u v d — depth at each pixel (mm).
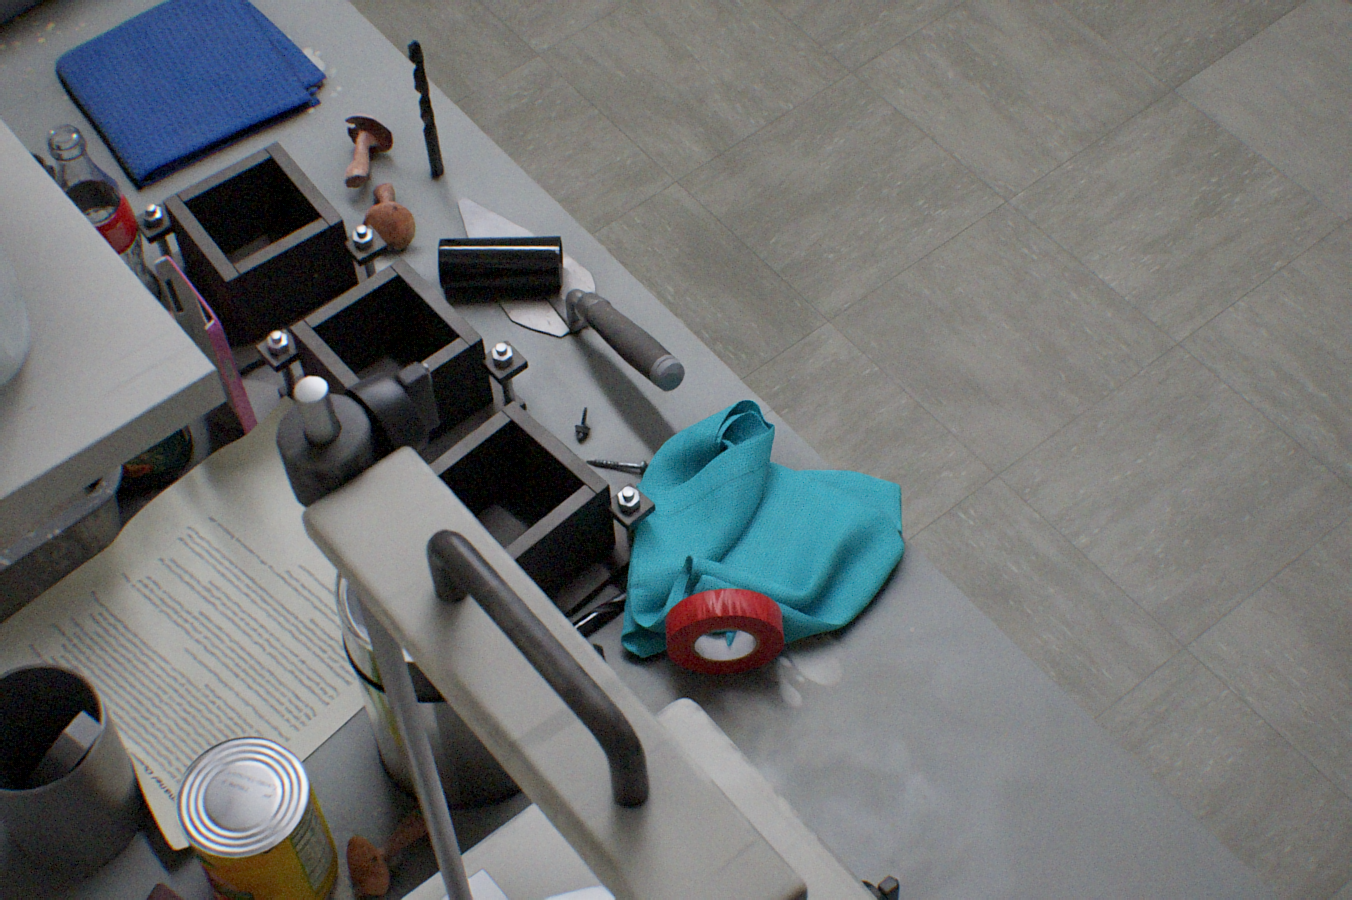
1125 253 2735
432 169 1629
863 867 1310
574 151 2861
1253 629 2425
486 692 727
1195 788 2318
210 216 1549
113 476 1379
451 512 768
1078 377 2628
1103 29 2958
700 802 702
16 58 1719
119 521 1428
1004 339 2664
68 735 1179
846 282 2722
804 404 2618
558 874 1168
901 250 2749
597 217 2795
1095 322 2675
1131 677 2396
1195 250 2734
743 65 2940
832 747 1356
